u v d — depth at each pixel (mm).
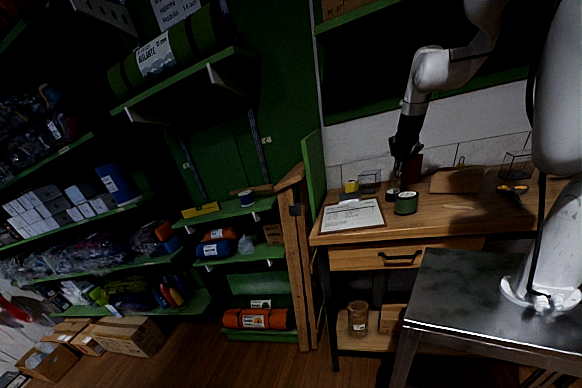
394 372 584
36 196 1231
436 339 444
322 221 834
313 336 1409
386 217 750
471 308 430
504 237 630
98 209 1200
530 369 1099
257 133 1013
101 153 1025
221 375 1593
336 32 628
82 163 1341
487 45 436
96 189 1414
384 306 1208
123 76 768
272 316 1485
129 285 1807
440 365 1245
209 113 1006
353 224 755
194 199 1354
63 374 2066
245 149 1087
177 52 686
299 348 1590
